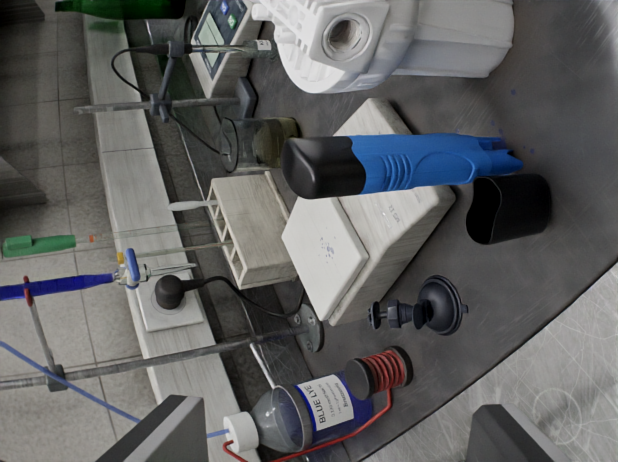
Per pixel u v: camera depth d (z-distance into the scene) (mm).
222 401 645
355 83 322
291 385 592
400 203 450
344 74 306
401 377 530
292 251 592
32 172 833
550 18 330
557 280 361
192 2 1049
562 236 353
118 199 798
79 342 676
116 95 955
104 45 1049
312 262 553
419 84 469
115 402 640
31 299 410
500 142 394
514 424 86
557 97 339
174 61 658
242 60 779
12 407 572
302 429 557
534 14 341
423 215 436
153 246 765
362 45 290
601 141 312
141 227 779
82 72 1046
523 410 399
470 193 432
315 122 646
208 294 804
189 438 91
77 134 926
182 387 639
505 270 407
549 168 356
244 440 542
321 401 579
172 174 940
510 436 80
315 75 344
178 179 937
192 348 680
